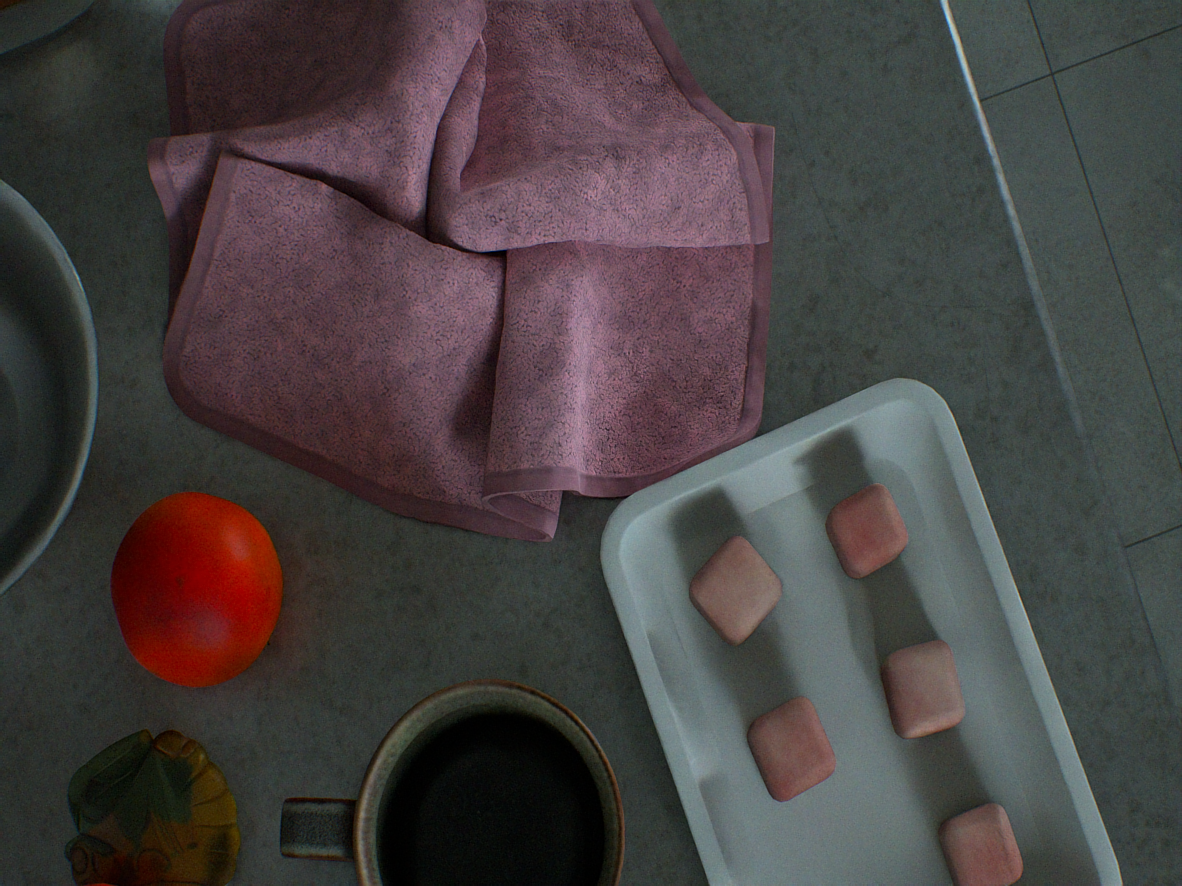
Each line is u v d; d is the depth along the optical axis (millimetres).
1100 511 814
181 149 809
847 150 833
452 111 816
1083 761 802
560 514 815
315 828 738
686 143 810
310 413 815
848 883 793
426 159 798
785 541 809
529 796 796
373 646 809
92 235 831
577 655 808
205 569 763
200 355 814
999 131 1732
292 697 807
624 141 807
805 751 773
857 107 835
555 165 796
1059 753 781
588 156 797
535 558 813
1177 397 1703
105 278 828
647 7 838
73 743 805
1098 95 1736
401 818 789
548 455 788
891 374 822
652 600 805
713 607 783
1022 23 1744
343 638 810
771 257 825
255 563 773
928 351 823
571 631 810
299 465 816
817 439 800
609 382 817
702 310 822
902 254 828
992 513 814
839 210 830
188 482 818
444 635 810
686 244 817
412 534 815
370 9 825
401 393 806
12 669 809
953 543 805
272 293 816
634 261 824
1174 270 1716
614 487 814
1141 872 797
